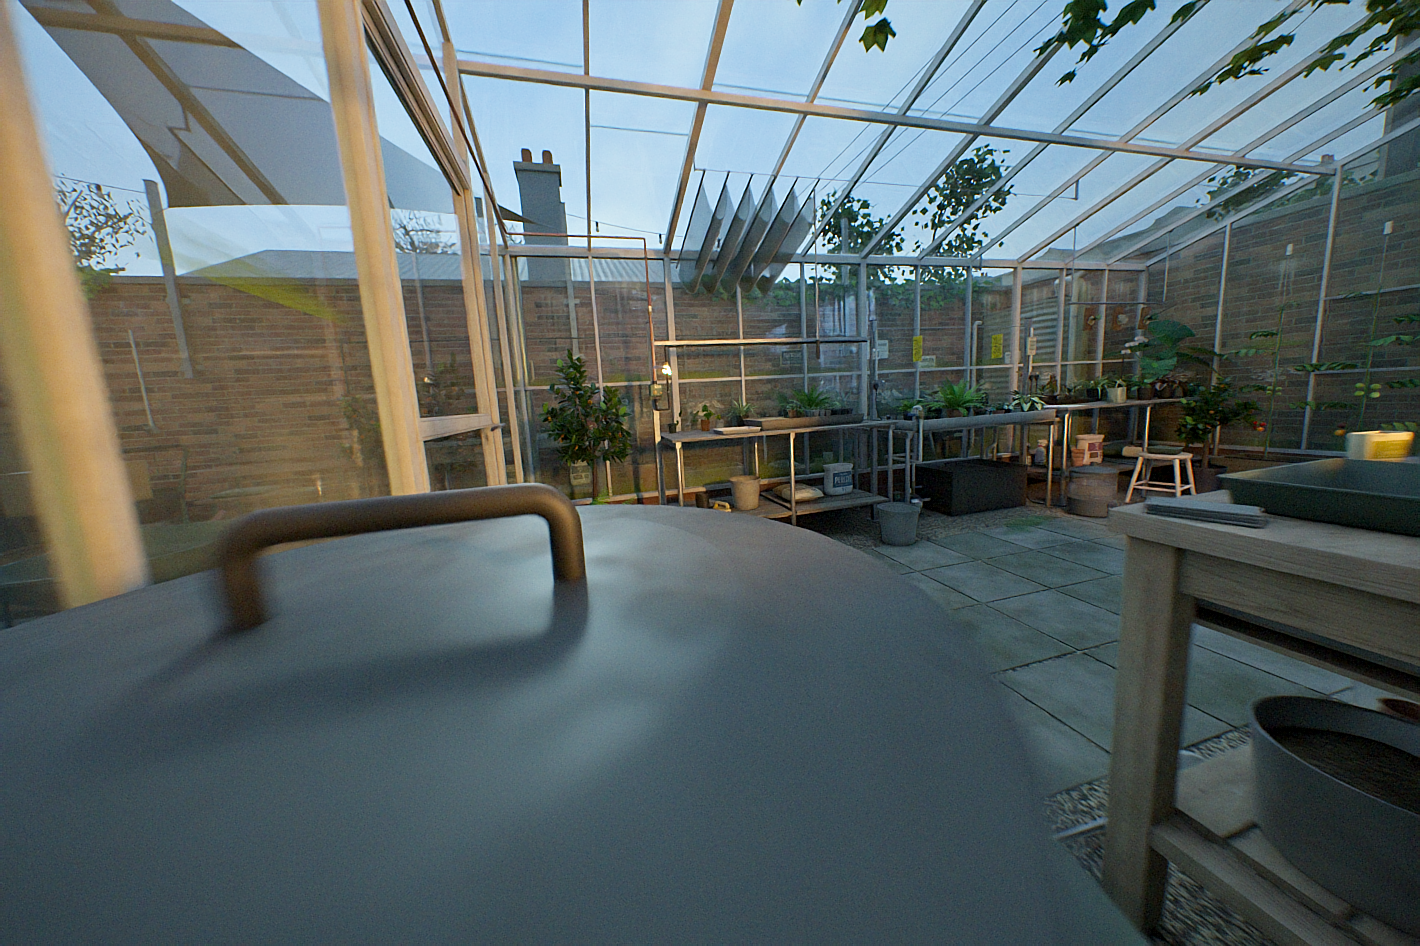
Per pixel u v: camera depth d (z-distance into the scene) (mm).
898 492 3809
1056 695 1543
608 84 2120
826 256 3819
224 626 138
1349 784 728
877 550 3028
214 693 107
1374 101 2659
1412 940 638
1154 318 4177
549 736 88
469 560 192
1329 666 657
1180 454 3625
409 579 173
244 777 82
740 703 97
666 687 101
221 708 101
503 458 2115
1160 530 764
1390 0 2024
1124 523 815
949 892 64
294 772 82
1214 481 3791
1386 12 2133
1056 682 1609
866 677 108
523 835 68
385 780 79
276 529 138
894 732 92
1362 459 866
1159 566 786
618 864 65
